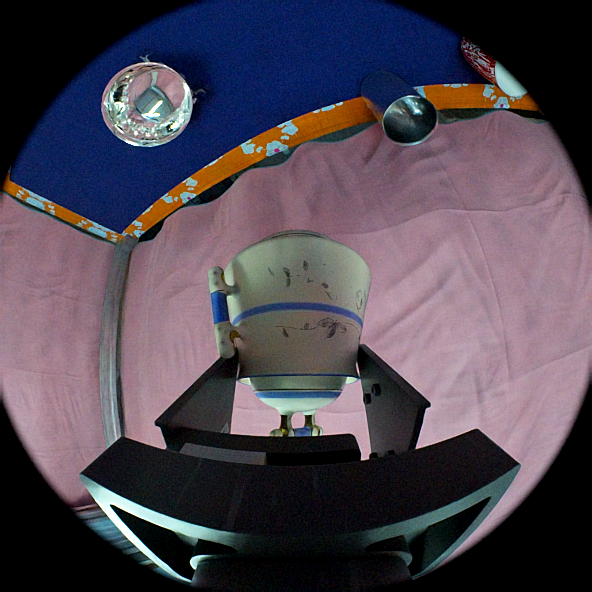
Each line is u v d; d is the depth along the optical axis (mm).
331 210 273
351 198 279
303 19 115
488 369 153
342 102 245
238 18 106
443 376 180
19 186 182
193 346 358
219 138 295
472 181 210
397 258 236
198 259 409
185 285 395
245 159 351
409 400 58
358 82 207
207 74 178
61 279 363
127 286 521
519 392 134
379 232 254
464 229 195
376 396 88
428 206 215
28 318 255
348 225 266
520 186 172
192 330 367
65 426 276
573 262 114
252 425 248
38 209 324
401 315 221
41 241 299
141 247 546
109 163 271
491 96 156
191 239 425
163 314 383
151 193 384
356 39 139
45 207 285
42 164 183
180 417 54
